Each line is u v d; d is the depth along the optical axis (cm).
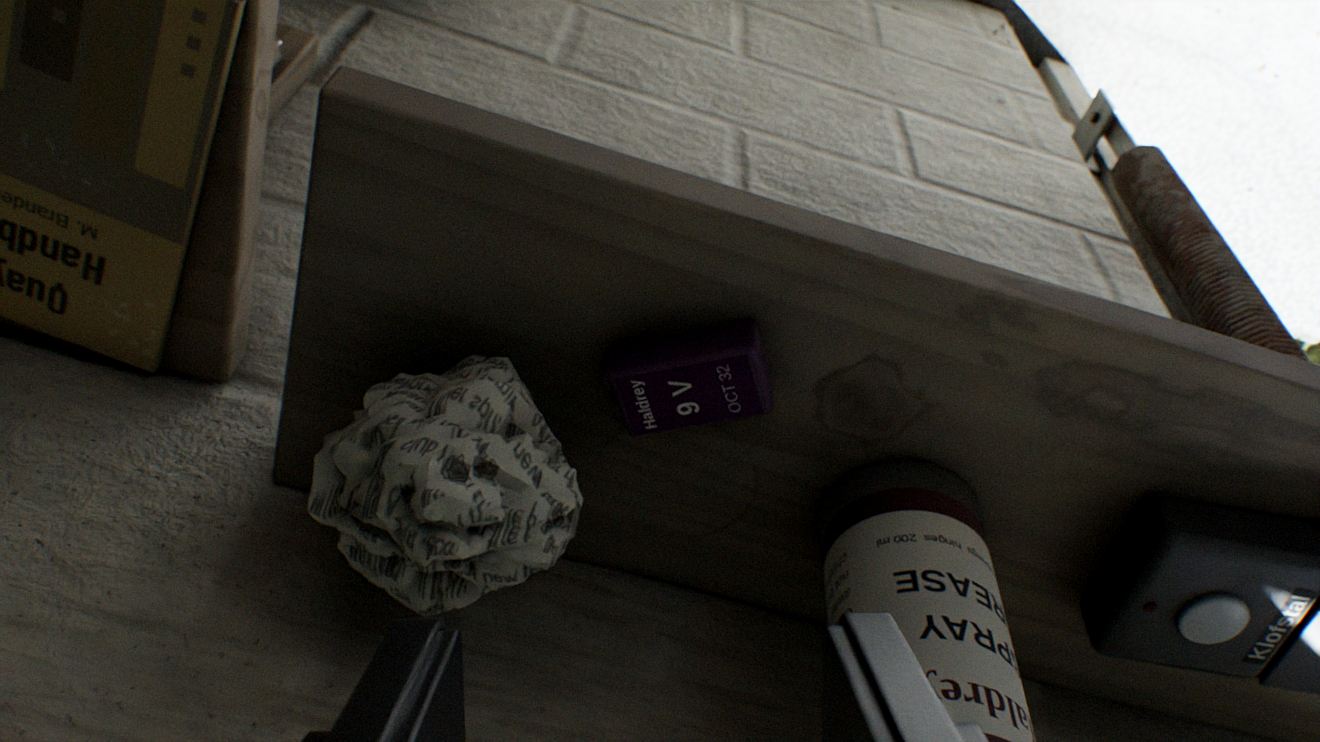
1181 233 79.3
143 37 32.2
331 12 68.5
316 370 34.8
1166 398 33.2
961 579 31.3
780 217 31.3
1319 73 118.9
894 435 34.8
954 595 30.7
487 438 29.8
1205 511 34.7
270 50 34.5
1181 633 35.5
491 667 34.7
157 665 31.5
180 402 39.6
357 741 9.5
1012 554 37.4
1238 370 32.5
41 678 30.1
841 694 11.3
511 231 31.3
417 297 32.9
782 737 35.9
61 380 38.8
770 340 32.9
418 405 30.5
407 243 31.8
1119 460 34.7
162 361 40.1
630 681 35.9
